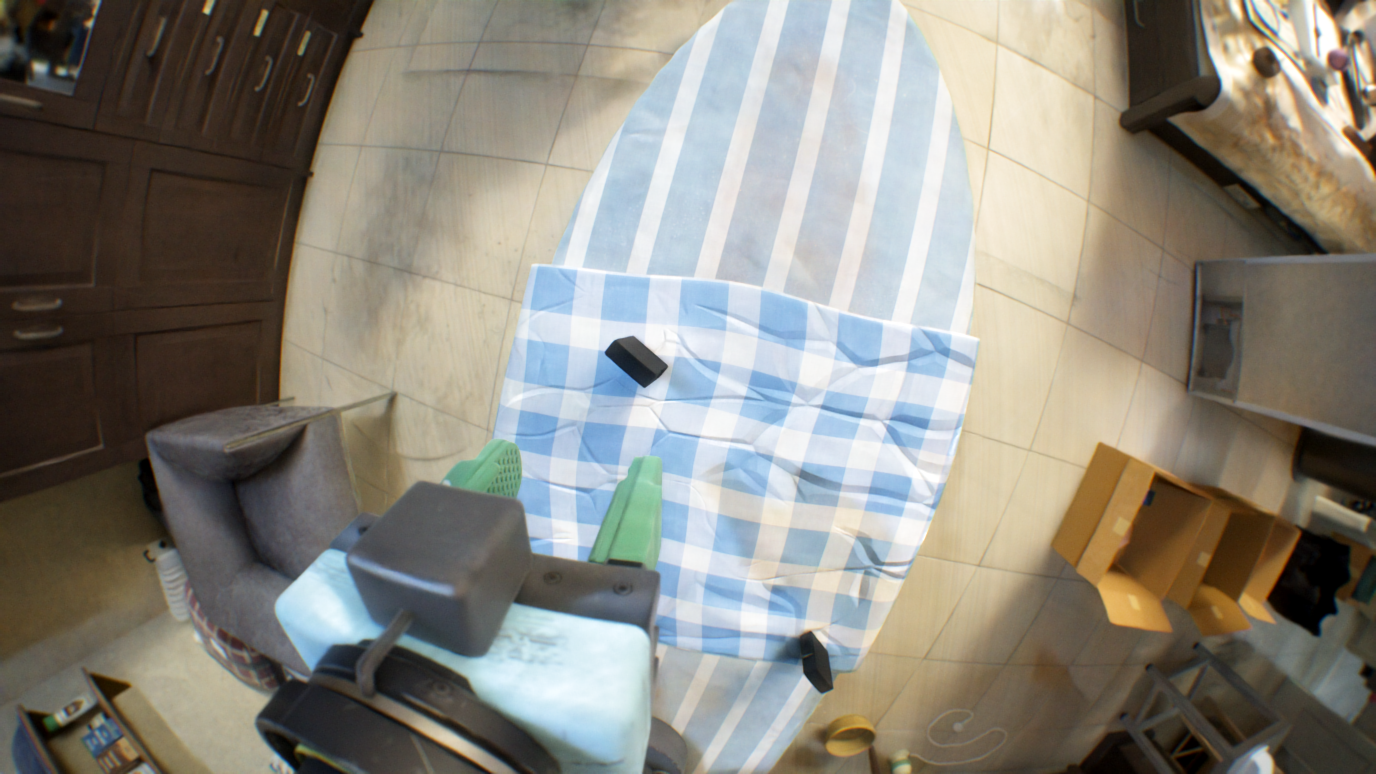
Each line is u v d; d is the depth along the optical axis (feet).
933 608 4.226
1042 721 4.214
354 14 3.923
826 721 4.594
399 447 4.832
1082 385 3.706
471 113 4.209
